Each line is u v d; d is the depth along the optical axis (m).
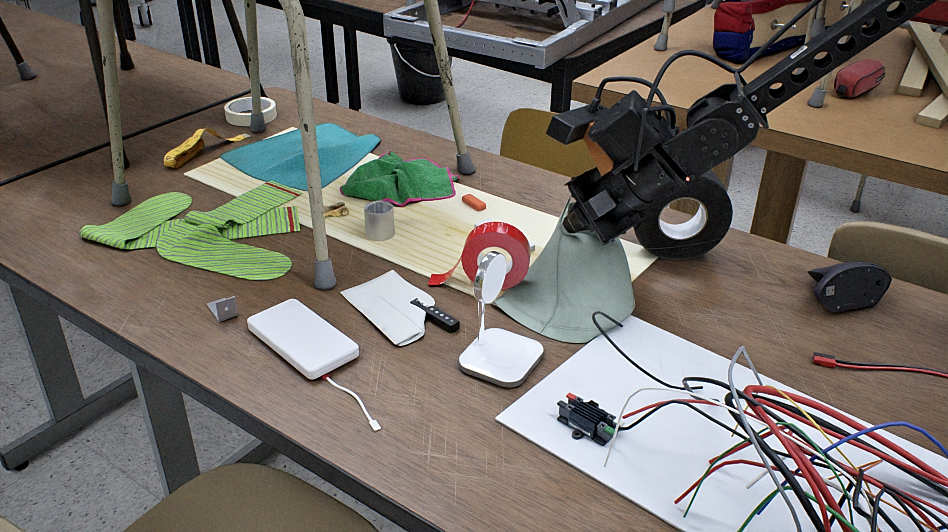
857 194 2.890
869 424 0.936
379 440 0.915
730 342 1.067
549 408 0.954
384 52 4.319
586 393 0.977
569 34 1.987
